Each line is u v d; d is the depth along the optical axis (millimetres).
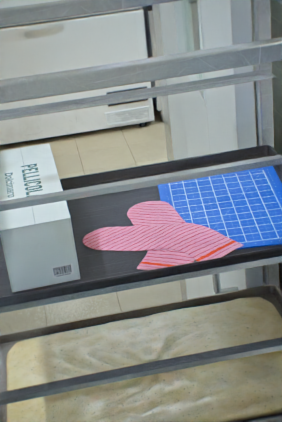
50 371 1532
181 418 1377
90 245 1319
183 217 1374
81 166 5099
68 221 1182
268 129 1577
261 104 1553
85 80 1022
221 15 1624
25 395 1239
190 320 1633
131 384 1477
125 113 5516
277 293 1697
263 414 1377
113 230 1358
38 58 5263
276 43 1045
